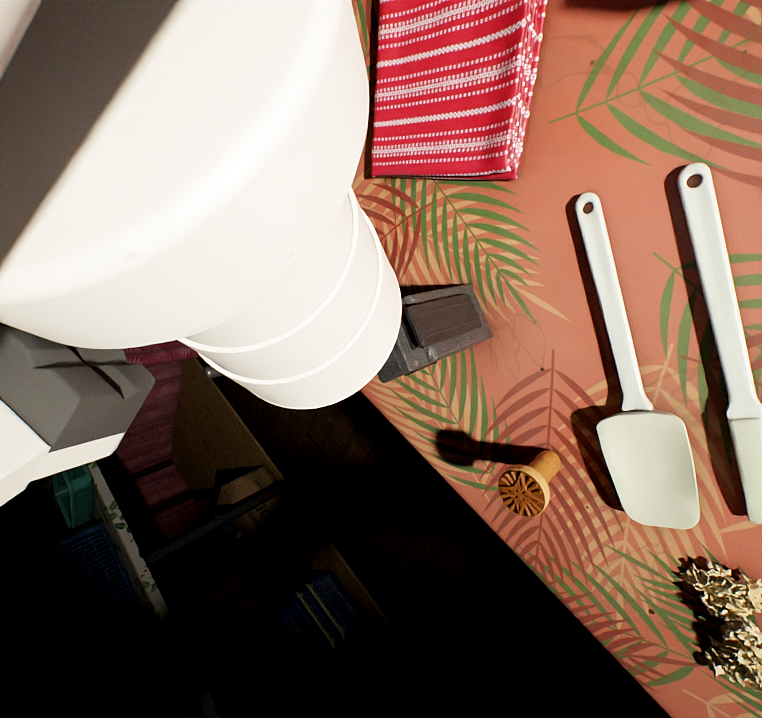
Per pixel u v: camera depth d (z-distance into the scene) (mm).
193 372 2664
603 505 365
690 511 308
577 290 345
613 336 325
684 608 338
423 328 314
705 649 332
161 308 51
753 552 300
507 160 343
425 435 485
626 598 367
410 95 400
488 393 419
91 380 63
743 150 263
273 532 2003
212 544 2979
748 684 318
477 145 364
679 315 302
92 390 61
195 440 2859
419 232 436
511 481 340
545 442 389
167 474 3274
